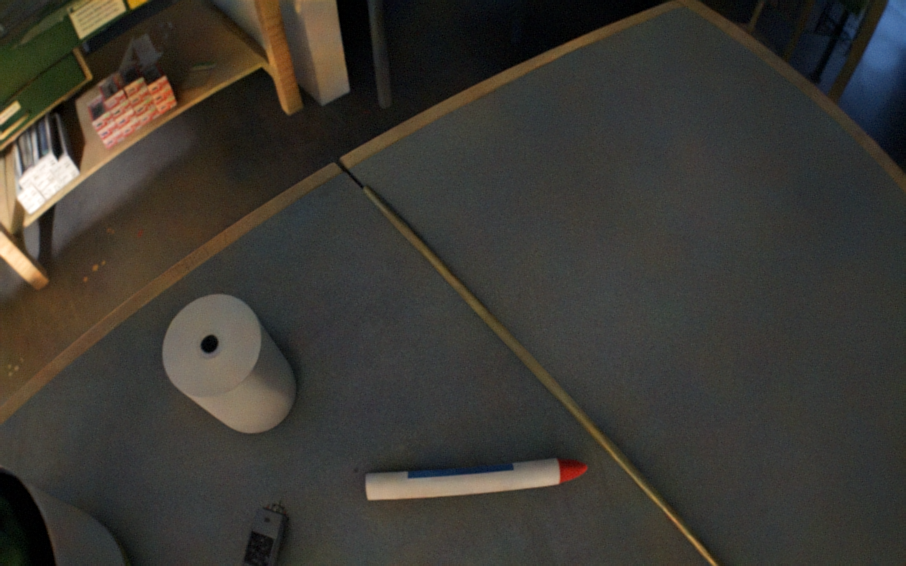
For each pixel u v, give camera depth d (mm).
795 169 456
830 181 452
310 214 421
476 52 1946
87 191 1646
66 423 330
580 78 506
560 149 455
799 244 409
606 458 326
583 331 371
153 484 313
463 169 442
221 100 1841
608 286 388
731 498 306
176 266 399
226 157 1688
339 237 410
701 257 401
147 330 371
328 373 356
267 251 404
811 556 276
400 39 1994
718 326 371
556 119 474
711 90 510
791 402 338
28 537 194
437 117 475
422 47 1963
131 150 1735
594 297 384
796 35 1042
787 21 1087
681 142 465
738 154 461
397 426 339
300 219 418
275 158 1676
